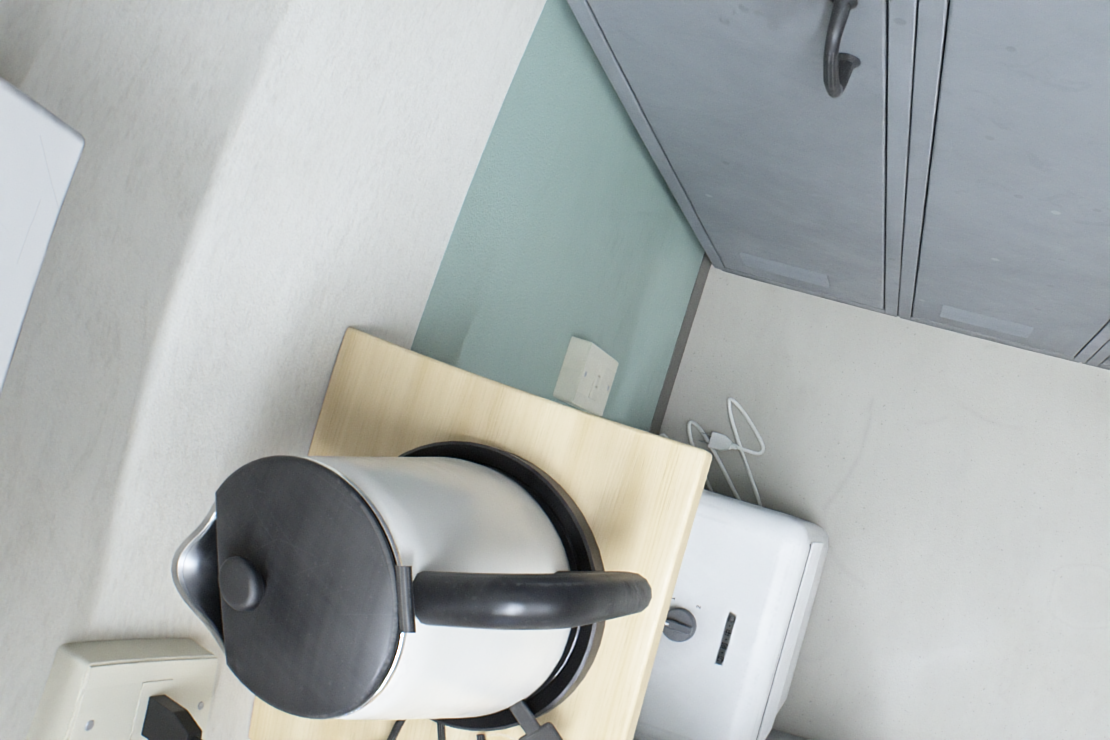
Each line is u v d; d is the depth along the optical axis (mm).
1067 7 616
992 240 1073
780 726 1358
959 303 1353
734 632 979
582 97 937
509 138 802
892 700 1369
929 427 1513
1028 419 1512
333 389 591
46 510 330
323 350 585
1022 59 694
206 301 455
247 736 507
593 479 571
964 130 831
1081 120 755
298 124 514
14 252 182
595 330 1128
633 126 1100
